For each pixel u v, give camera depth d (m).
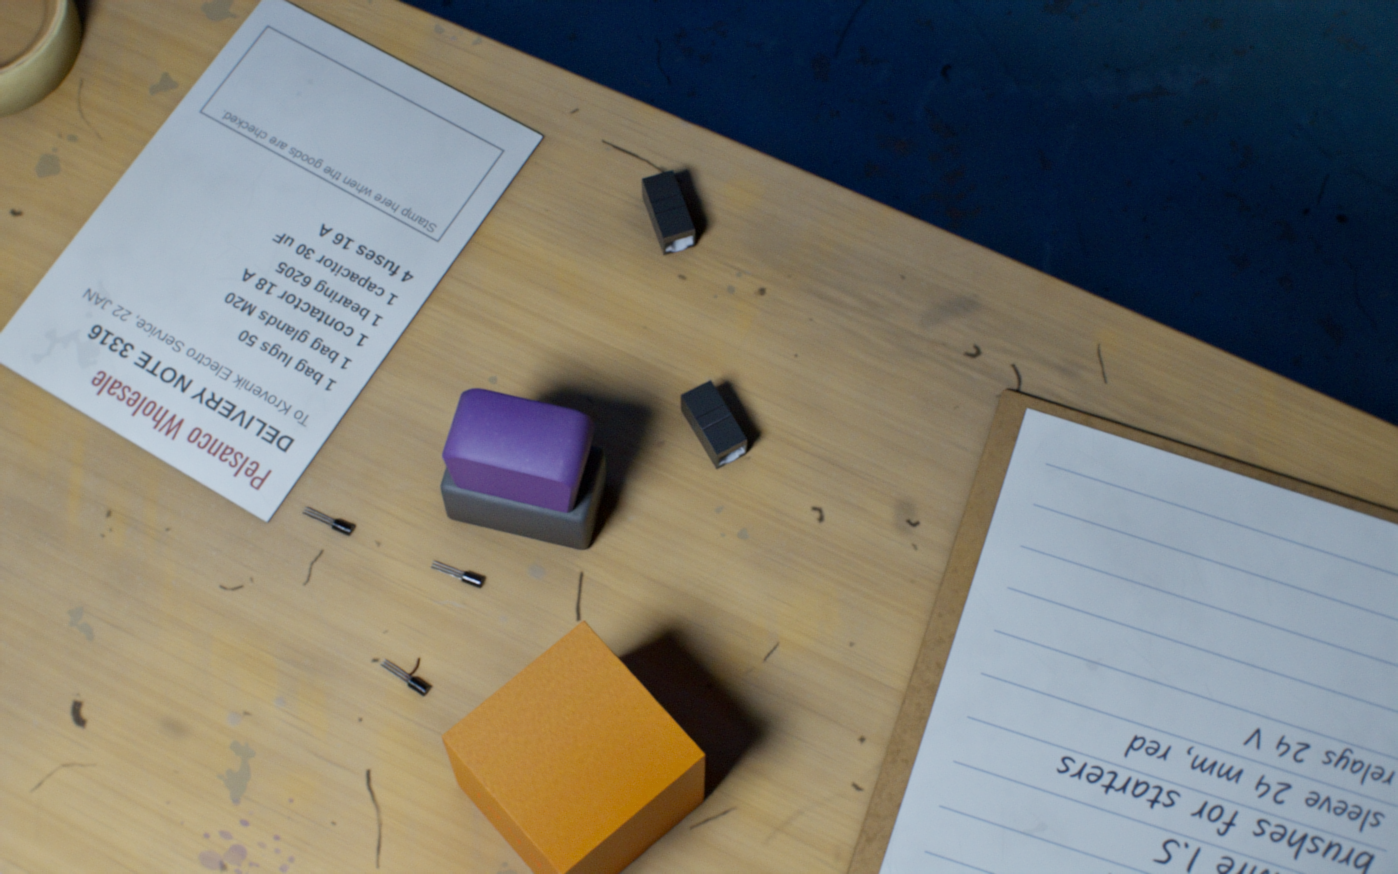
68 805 0.919
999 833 0.911
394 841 0.915
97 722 0.932
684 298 1.006
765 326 1.001
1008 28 2.046
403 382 0.991
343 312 1.001
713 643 0.947
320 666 0.942
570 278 1.010
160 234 1.015
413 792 0.922
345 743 0.930
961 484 0.973
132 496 0.970
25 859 0.911
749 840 0.915
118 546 0.962
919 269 1.012
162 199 1.022
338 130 1.035
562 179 1.028
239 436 0.978
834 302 1.006
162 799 0.920
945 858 0.907
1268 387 0.991
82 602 0.952
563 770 0.856
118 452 0.978
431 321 1.002
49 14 1.062
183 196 1.022
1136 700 0.932
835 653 0.945
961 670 0.937
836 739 0.931
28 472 0.974
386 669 0.940
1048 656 0.939
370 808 0.920
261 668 0.942
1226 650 0.940
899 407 0.987
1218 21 2.051
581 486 0.936
